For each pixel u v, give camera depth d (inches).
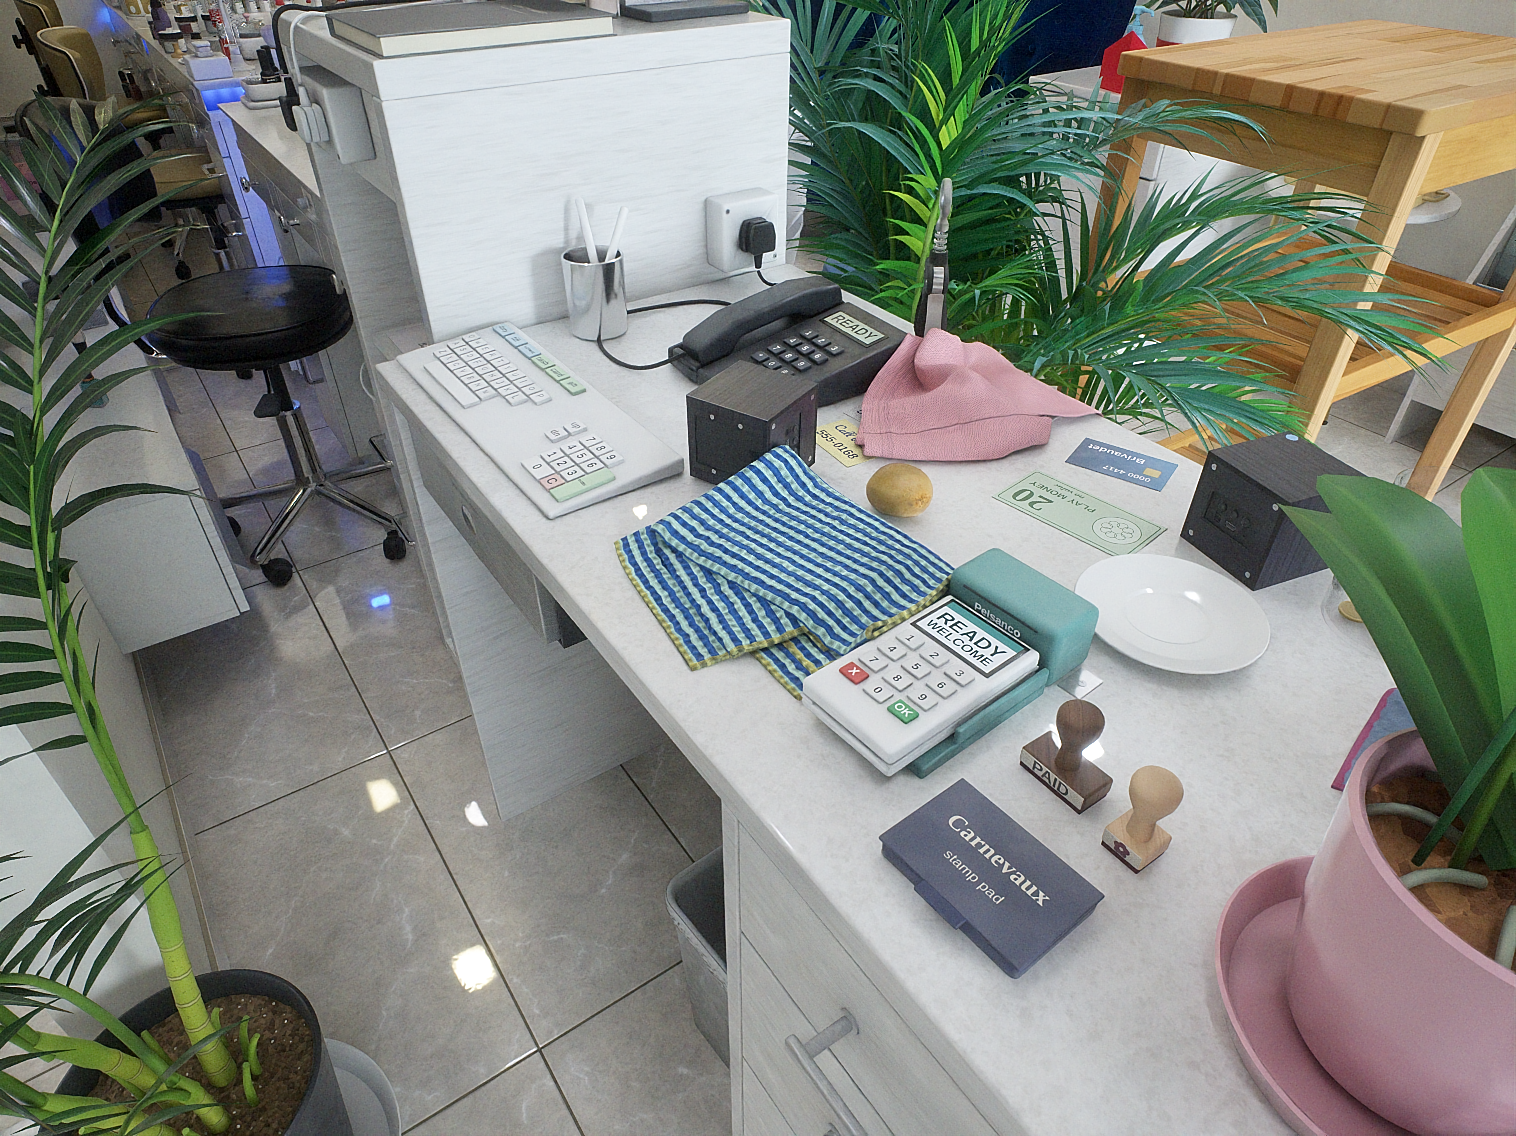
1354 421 97.94
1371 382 59.53
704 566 27.43
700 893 43.15
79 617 30.41
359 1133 43.45
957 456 32.93
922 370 36.21
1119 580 27.45
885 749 21.06
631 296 45.20
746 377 31.39
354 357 82.19
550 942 51.24
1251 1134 15.97
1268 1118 16.17
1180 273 47.98
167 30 93.21
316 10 43.70
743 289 46.28
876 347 36.74
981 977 18.17
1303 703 24.00
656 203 43.46
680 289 46.58
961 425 33.99
